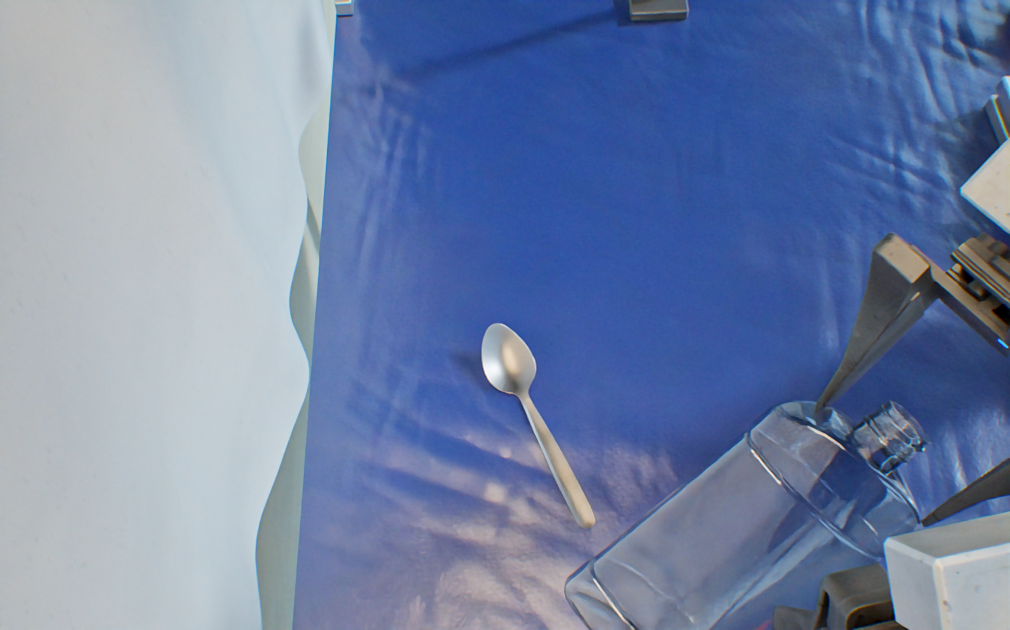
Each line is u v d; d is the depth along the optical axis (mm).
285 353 716
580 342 795
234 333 624
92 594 396
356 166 897
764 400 763
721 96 928
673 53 959
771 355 784
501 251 843
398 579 699
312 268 1258
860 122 906
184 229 533
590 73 949
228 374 626
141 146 475
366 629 681
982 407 755
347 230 860
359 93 944
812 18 978
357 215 868
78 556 384
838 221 849
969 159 880
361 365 789
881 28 968
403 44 976
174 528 513
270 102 745
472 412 765
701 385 772
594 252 840
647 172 884
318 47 910
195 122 536
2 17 365
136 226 485
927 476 728
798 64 946
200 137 542
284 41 839
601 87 939
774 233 845
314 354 796
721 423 754
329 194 881
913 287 371
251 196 704
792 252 834
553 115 922
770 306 807
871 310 403
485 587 694
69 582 376
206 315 581
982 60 941
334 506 728
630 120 916
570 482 732
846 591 298
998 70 934
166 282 525
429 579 698
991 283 356
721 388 770
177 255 532
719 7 990
